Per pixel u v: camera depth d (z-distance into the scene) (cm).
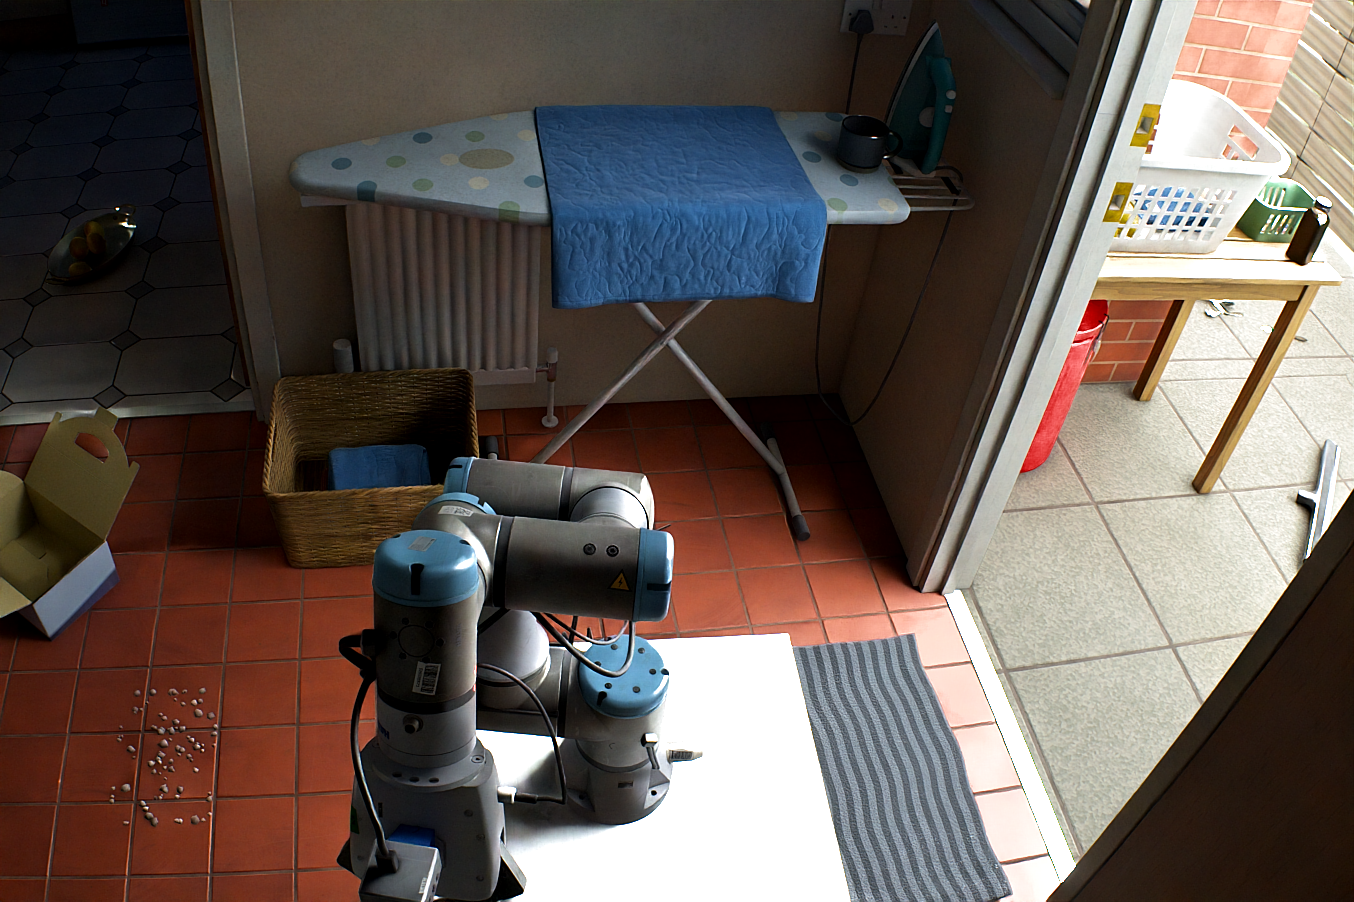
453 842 70.3
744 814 120.8
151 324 288.9
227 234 229.3
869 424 275.7
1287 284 231.8
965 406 219.9
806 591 246.5
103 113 371.7
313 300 245.7
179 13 406.2
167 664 213.6
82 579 215.2
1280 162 214.5
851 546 257.5
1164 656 242.2
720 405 249.6
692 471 270.1
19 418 257.5
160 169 346.2
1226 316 348.0
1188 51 240.0
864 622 241.7
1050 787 215.0
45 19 404.8
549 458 268.0
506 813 117.8
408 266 234.9
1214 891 59.1
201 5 192.3
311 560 233.6
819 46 225.6
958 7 211.3
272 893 182.5
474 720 70.1
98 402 265.5
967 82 211.0
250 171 219.6
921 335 242.1
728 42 221.5
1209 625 250.1
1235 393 317.7
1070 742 223.3
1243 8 233.5
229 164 216.7
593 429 276.8
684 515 259.2
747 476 270.6
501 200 186.1
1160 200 217.1
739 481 269.1
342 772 202.0
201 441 259.5
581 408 281.9
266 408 262.4
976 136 209.5
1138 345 305.6
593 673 107.9
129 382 271.6
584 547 73.8
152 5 401.0
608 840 116.8
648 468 269.0
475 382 260.4
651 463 270.4
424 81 215.0
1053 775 217.2
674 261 193.8
